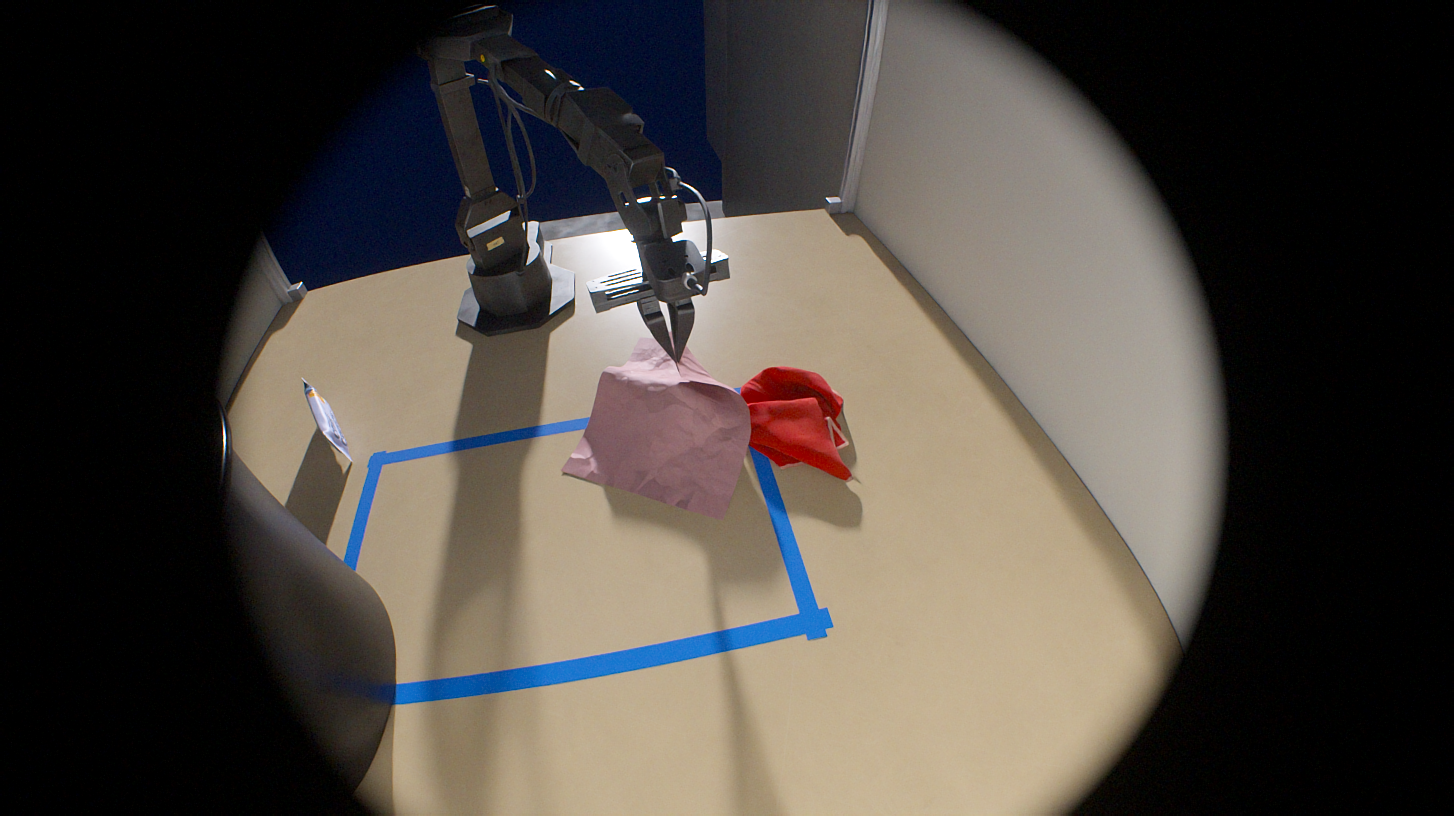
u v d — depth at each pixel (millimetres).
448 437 567
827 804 327
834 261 824
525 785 335
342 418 592
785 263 820
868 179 866
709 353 663
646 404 549
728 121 2066
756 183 1821
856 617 423
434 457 547
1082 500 497
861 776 339
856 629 416
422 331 713
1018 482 515
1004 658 392
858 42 858
